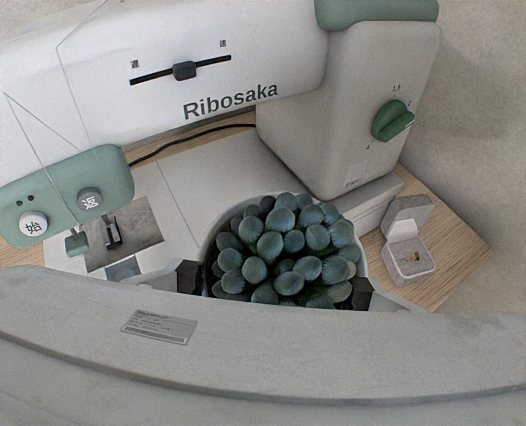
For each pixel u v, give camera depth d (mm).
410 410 52
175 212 286
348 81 196
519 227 336
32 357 53
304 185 315
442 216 405
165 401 51
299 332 75
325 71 206
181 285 124
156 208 289
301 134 270
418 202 311
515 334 73
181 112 172
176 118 174
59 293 76
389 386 56
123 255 251
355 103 210
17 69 105
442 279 337
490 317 83
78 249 215
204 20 141
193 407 51
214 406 52
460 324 80
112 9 131
